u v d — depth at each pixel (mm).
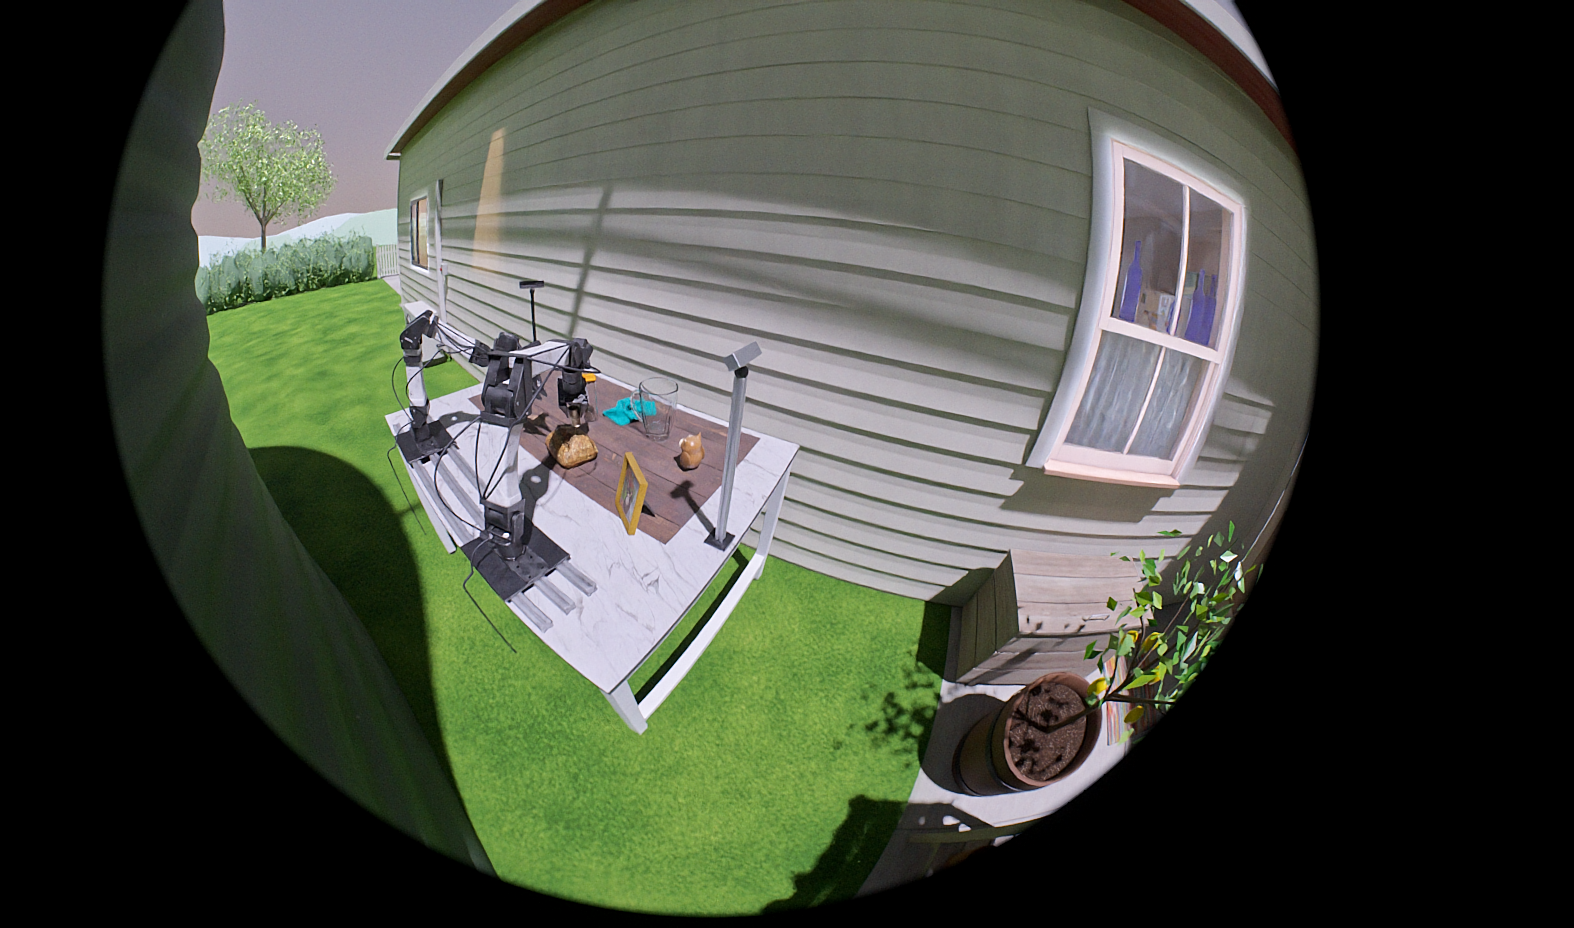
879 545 1204
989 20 645
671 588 600
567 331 1981
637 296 1634
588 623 479
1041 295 785
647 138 1448
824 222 1143
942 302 981
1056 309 762
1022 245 798
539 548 613
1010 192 788
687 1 1197
